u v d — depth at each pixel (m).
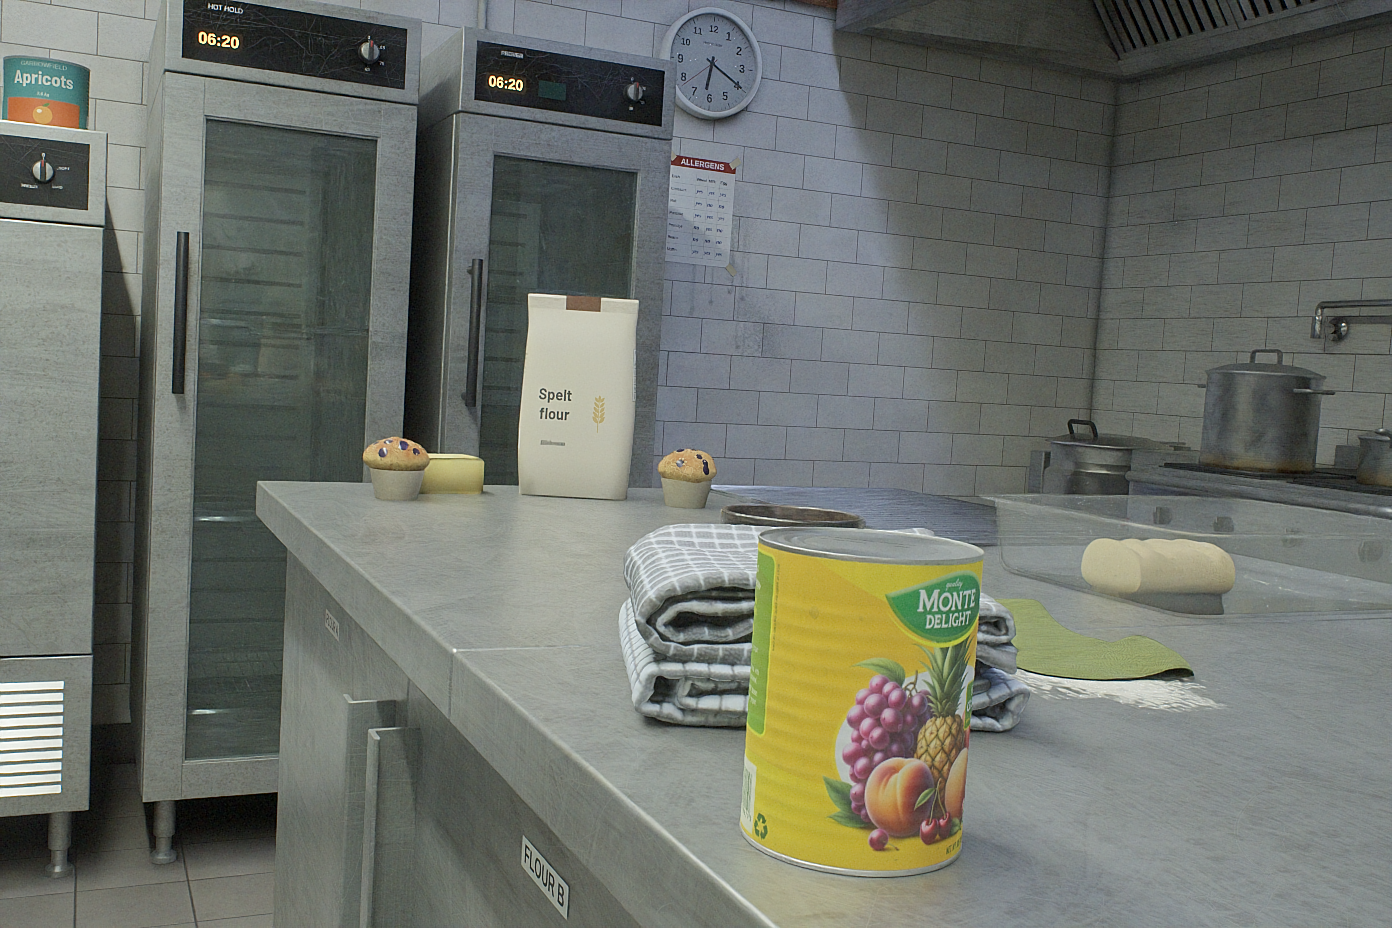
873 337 4.061
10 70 2.541
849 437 4.058
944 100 4.089
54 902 2.456
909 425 4.145
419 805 0.887
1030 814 0.491
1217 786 0.541
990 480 4.294
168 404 2.525
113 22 3.116
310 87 2.581
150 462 2.566
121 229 3.163
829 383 4.011
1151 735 0.616
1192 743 0.606
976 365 4.229
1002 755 0.567
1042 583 1.076
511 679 0.648
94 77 3.110
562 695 0.623
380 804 0.886
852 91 3.952
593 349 1.514
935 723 0.422
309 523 1.168
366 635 1.063
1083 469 3.725
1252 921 0.403
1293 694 0.721
